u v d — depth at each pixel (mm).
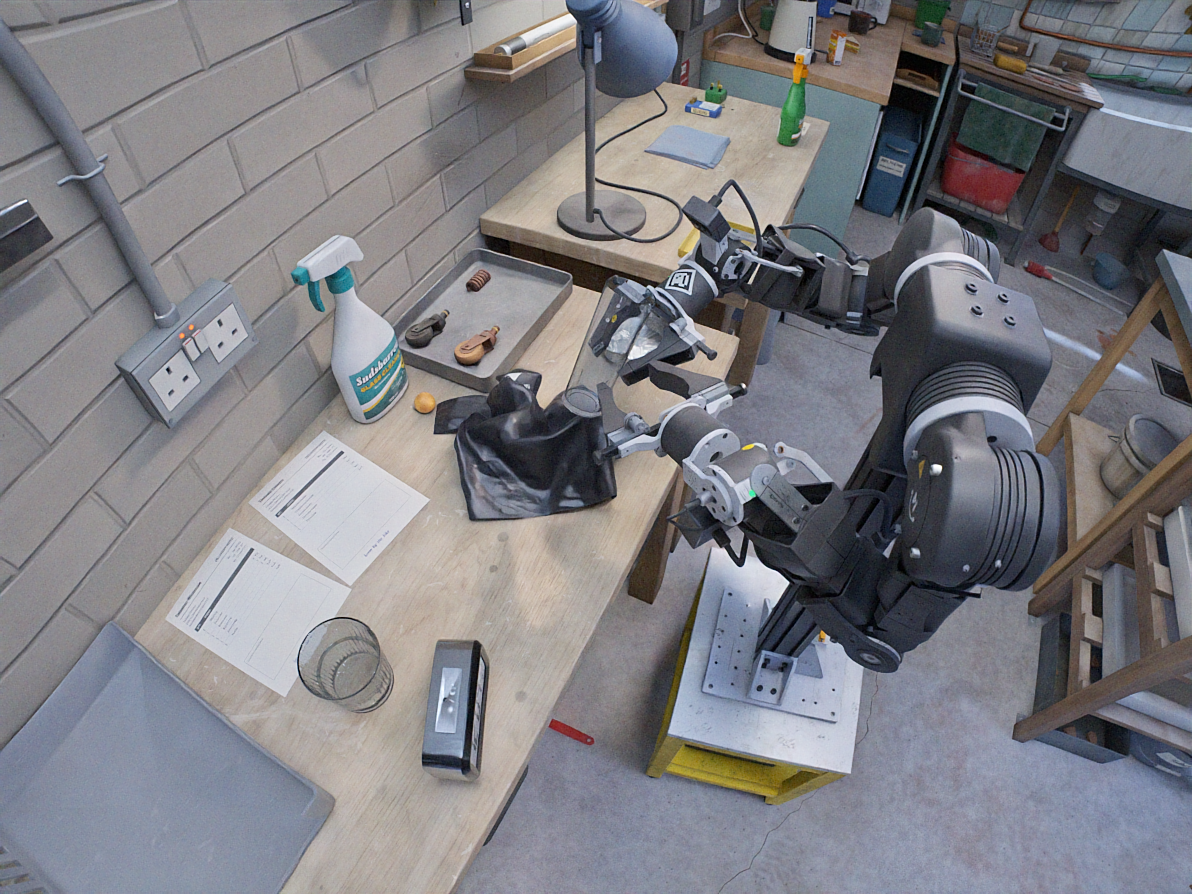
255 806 540
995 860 1154
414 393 891
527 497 778
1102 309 2472
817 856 1205
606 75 849
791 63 1722
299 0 540
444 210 961
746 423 1973
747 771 1204
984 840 1186
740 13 1781
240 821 529
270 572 711
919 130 2557
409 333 937
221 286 592
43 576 509
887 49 1975
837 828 1241
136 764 552
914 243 542
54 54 371
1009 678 1436
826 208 2007
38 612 512
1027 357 403
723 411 2003
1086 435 1654
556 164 1177
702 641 1055
